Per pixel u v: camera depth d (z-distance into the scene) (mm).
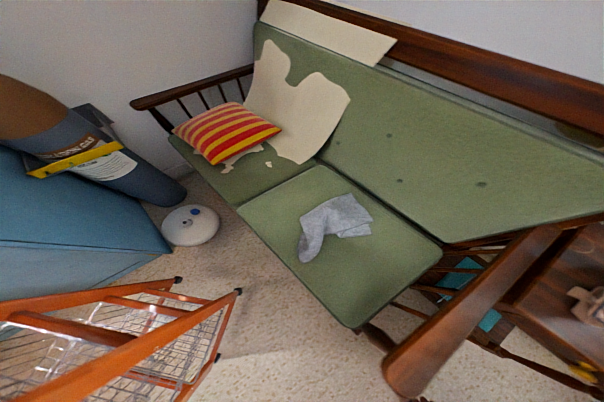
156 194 916
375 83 484
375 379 708
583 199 351
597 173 324
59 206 589
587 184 337
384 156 585
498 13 435
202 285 878
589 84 310
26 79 534
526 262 397
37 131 483
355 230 582
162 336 341
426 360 320
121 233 734
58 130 511
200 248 965
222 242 979
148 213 1069
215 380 713
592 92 311
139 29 573
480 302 361
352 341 766
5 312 347
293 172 725
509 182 411
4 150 587
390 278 526
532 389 689
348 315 487
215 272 906
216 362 714
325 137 685
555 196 374
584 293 365
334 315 495
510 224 459
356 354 745
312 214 581
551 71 329
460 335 336
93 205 731
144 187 838
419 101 440
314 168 732
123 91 677
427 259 554
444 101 416
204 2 601
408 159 535
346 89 544
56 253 485
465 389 691
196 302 651
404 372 312
